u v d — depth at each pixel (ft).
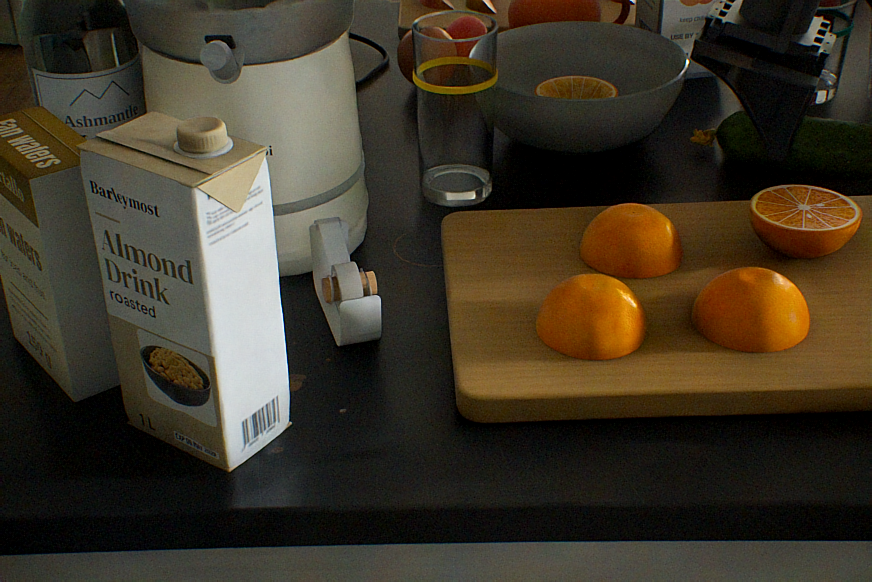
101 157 2.277
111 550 2.444
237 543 2.438
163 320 2.382
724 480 2.445
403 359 2.814
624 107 3.446
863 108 3.929
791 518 2.408
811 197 3.038
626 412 2.597
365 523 2.415
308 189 3.046
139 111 3.208
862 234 3.110
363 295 2.875
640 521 2.413
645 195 3.471
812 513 2.402
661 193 3.479
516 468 2.484
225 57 2.623
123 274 2.393
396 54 4.426
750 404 2.598
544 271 2.990
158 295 2.355
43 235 2.494
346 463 2.507
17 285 2.751
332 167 3.075
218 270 2.278
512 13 4.160
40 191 2.452
